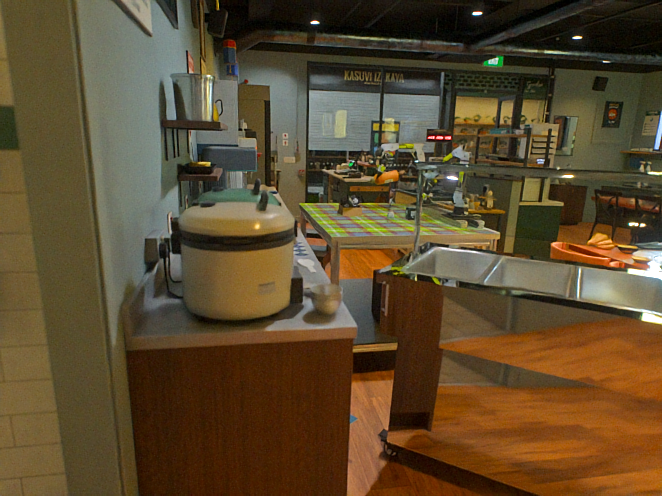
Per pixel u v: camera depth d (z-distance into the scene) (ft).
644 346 4.846
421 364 6.412
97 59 3.525
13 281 3.760
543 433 5.723
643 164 27.207
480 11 15.622
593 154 27.816
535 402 5.735
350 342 4.536
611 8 18.200
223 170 9.580
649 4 17.050
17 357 3.919
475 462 6.170
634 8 17.700
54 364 3.526
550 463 5.715
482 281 5.887
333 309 4.711
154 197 5.653
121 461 3.881
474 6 15.642
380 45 19.864
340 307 4.977
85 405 3.653
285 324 4.491
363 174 22.034
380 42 19.749
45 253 3.312
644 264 9.164
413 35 19.902
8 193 3.590
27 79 3.022
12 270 3.737
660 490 5.180
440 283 5.771
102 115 3.622
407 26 23.984
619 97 27.136
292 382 4.530
